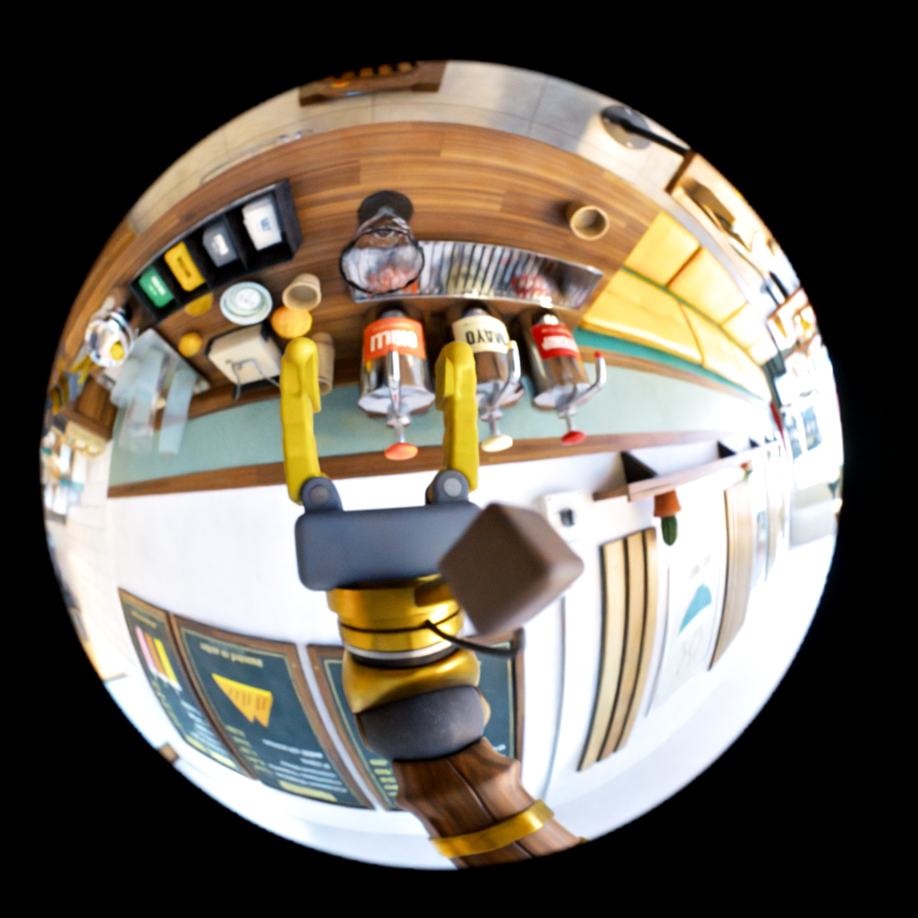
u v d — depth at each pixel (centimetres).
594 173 13.1
